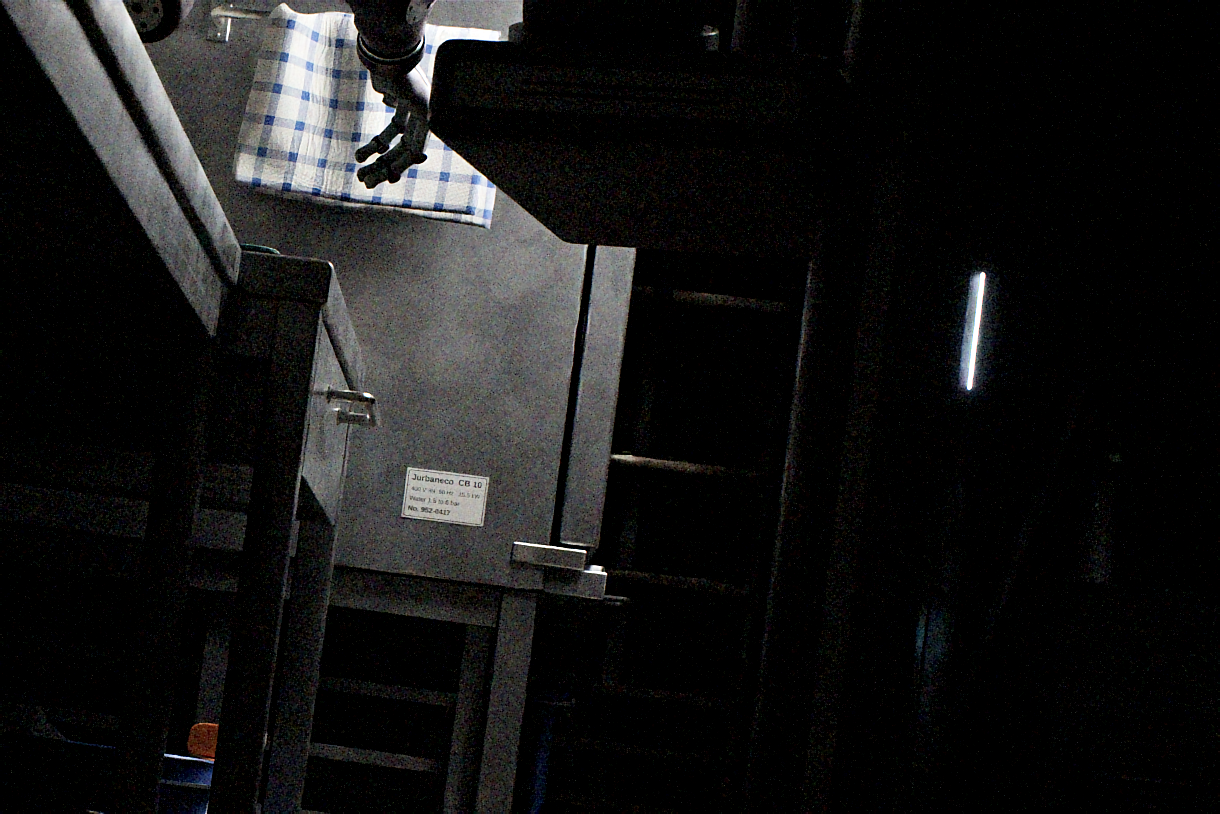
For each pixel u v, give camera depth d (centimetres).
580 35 255.2
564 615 394.8
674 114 249.6
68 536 367.3
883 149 253.2
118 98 211.7
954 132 252.1
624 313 361.5
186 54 369.6
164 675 284.6
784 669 251.5
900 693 249.5
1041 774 520.5
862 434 251.2
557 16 255.4
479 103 255.3
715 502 551.0
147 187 230.8
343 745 452.4
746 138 247.6
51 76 185.3
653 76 250.5
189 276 262.0
